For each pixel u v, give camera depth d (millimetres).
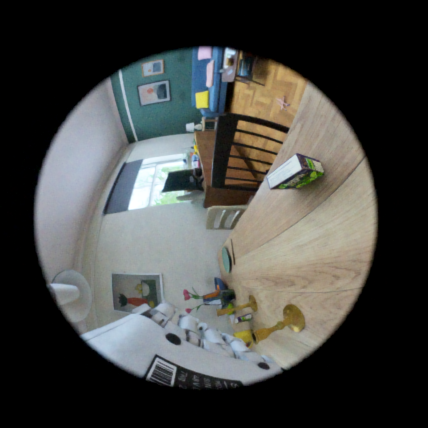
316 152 120
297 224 200
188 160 2045
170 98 1735
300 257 190
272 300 276
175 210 1493
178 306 952
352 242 75
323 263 129
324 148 101
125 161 1991
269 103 772
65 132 519
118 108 1512
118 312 808
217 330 65
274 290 274
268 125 289
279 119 763
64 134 517
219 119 297
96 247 1144
